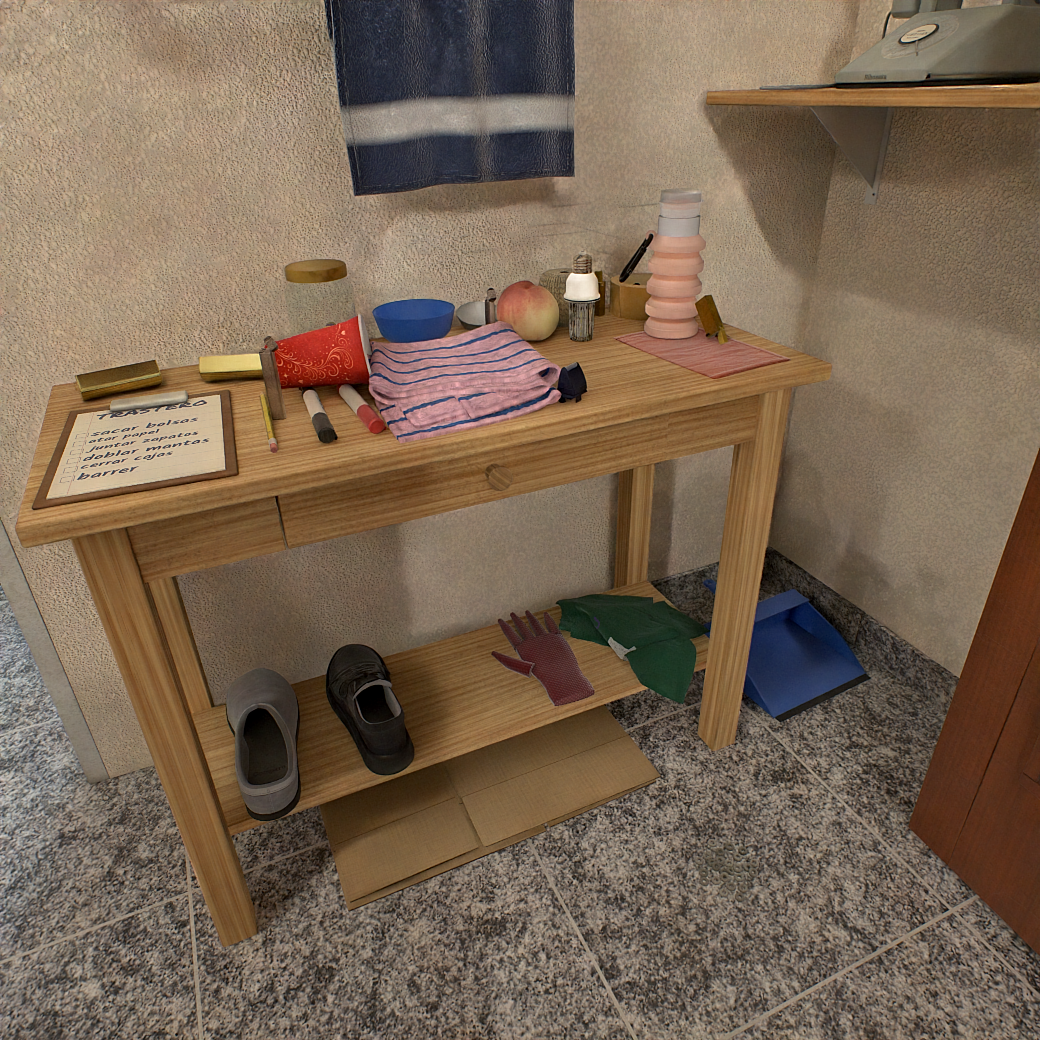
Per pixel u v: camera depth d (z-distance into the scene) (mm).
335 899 1040
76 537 648
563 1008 910
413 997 926
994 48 862
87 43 816
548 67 922
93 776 1222
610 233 1168
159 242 927
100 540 686
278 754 1043
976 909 1003
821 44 1172
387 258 1047
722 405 930
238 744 1000
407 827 1116
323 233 999
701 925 994
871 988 920
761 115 1184
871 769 1210
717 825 1127
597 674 1186
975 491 1175
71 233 886
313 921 1014
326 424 754
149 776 1238
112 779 1234
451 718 1112
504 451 825
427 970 953
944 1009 897
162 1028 903
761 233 1283
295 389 894
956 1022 885
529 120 938
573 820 1142
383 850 1085
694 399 858
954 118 1073
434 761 1057
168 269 944
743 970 943
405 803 1157
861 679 1389
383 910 1025
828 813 1140
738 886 1037
